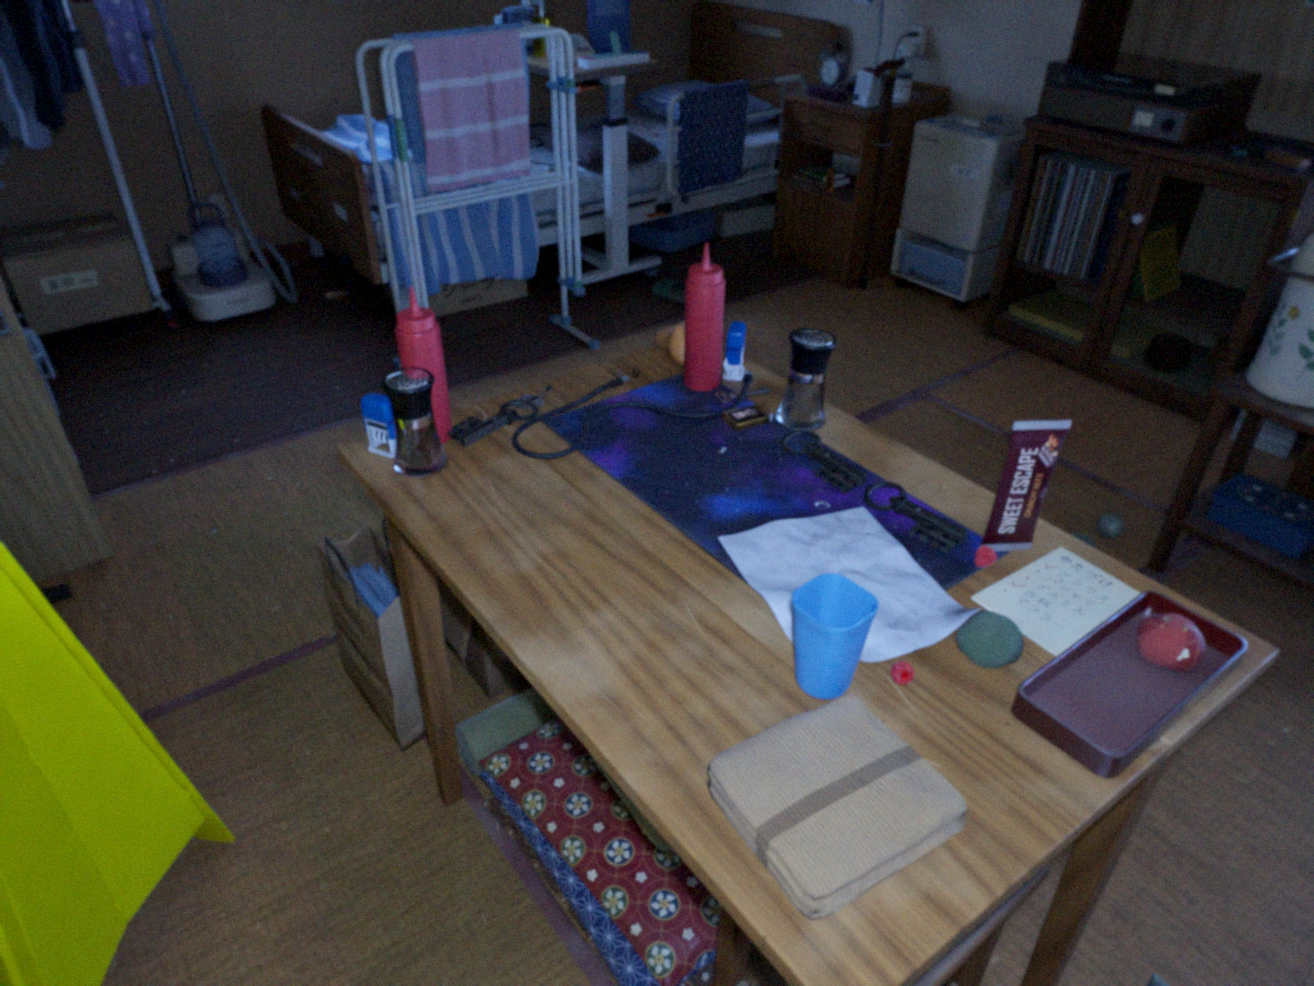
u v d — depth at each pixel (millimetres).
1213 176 2371
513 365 2931
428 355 1124
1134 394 2774
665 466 1151
